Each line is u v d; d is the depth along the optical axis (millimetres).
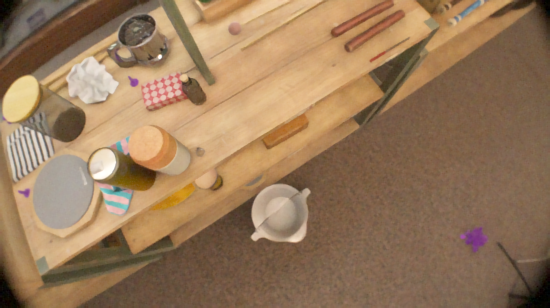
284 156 962
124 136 610
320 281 1263
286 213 1339
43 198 550
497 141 1422
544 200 1311
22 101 469
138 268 1214
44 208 544
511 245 1258
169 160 497
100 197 562
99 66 668
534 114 1459
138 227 910
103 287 1191
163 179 578
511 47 1599
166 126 613
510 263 1232
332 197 1375
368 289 1243
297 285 1262
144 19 623
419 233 1306
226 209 1280
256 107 618
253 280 1276
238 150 593
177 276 1292
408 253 1281
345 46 640
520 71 1546
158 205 923
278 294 1254
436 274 1245
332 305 1230
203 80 643
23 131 625
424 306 1205
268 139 924
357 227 1328
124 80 653
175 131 608
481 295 1200
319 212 1356
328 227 1334
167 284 1282
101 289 1188
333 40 662
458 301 1201
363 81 1035
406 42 654
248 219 1360
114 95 642
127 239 899
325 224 1339
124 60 639
